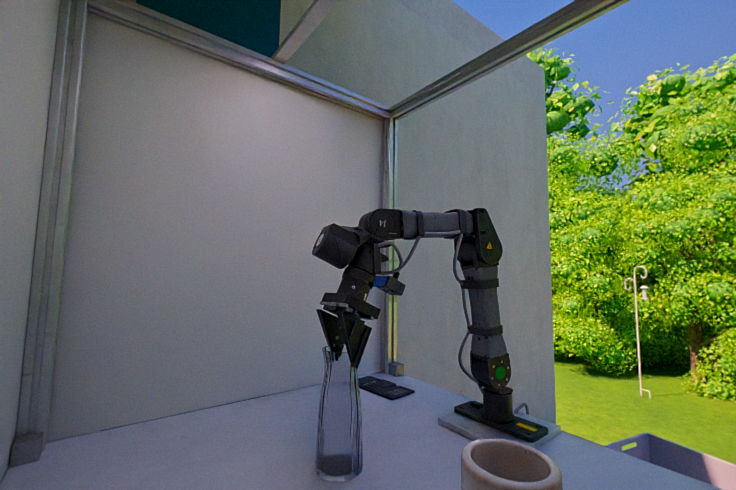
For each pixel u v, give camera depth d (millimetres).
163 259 793
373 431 719
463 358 1590
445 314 1536
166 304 791
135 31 787
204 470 570
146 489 518
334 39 1268
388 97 1413
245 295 902
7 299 489
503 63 892
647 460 1952
